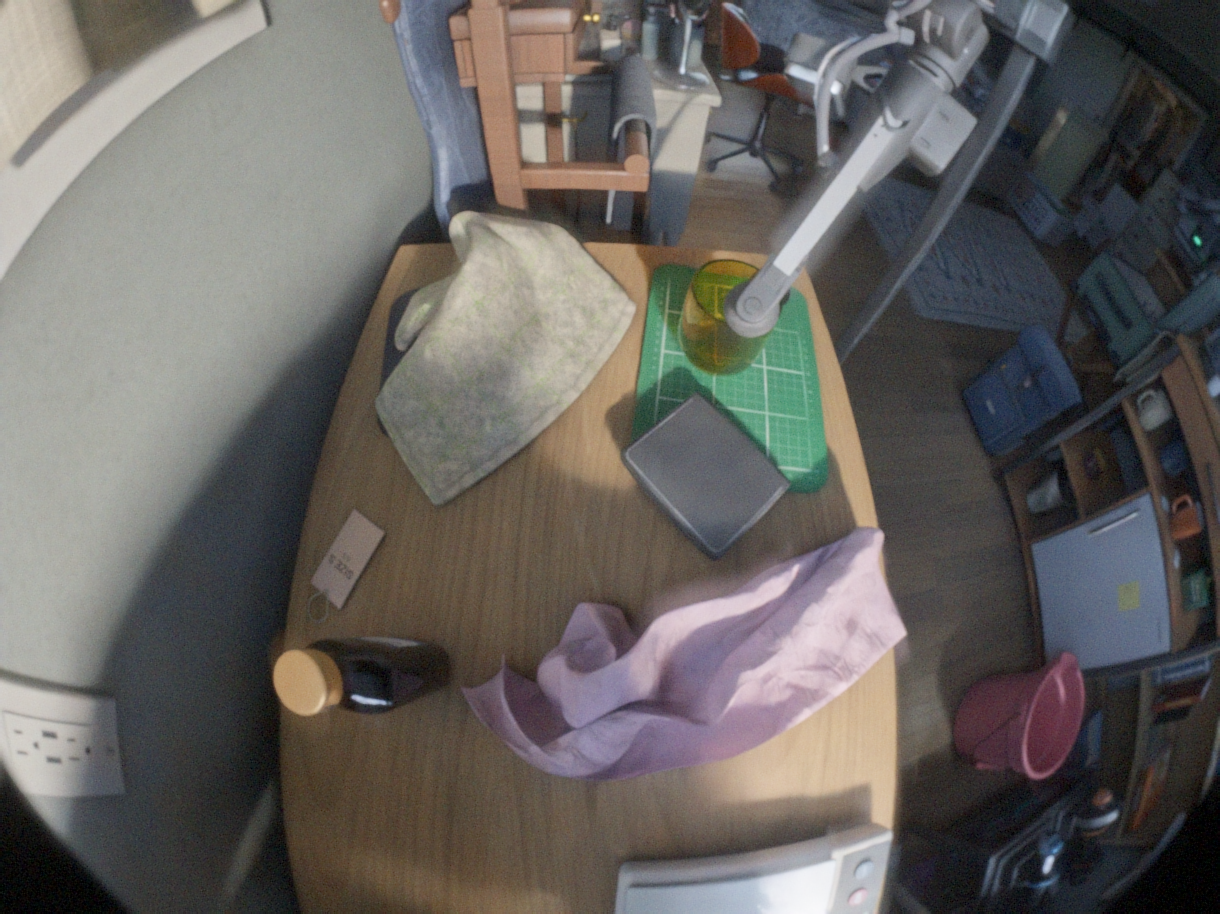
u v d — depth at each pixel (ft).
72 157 0.215
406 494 1.020
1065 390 2.680
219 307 0.714
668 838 0.598
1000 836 1.009
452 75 1.202
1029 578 2.728
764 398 1.210
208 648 0.558
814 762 0.690
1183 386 1.225
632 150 1.285
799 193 6.080
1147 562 1.354
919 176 7.164
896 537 3.303
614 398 1.203
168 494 0.547
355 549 0.918
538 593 0.917
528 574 0.939
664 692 0.767
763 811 0.628
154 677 0.369
